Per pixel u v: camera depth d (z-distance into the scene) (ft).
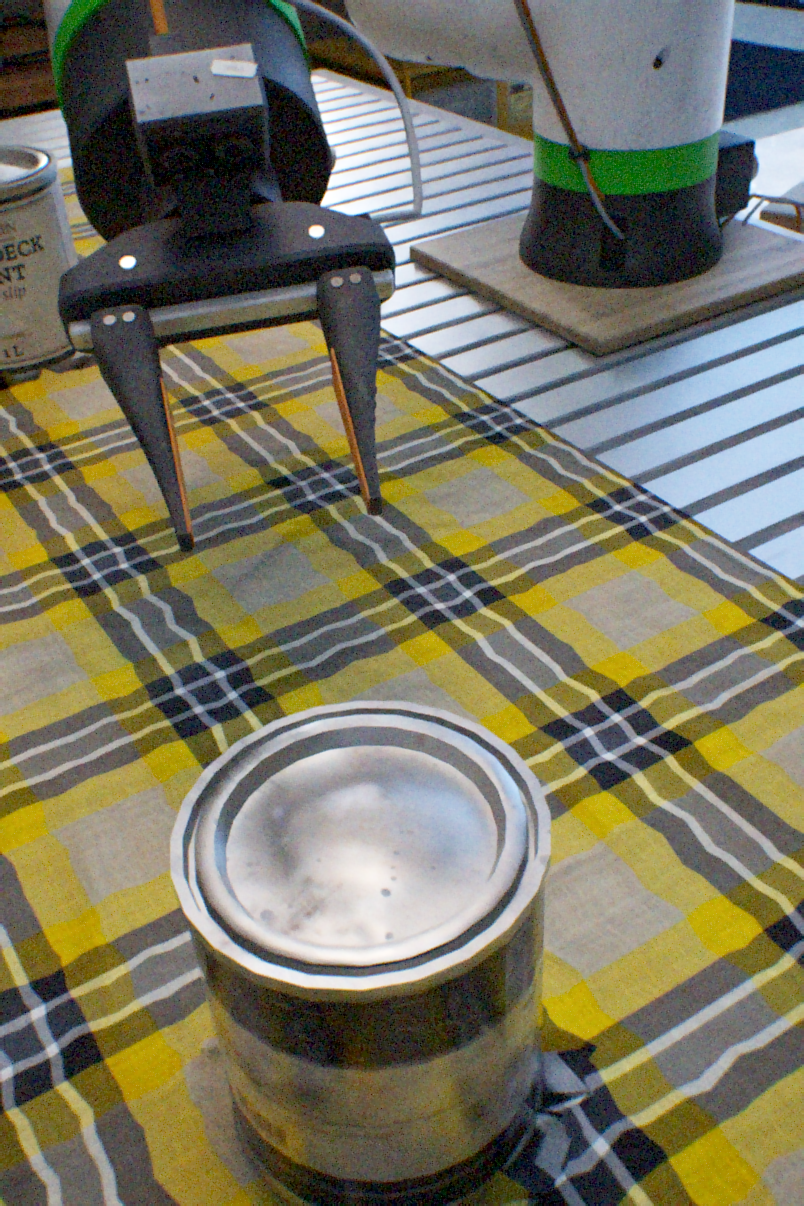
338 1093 1.002
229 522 2.174
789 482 2.184
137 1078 1.284
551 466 2.271
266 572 2.039
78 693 1.809
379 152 3.987
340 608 1.945
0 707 1.792
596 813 1.554
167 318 1.397
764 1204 1.140
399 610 1.932
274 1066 1.010
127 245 1.388
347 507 2.193
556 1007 1.321
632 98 2.618
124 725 1.744
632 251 2.806
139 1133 1.234
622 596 1.928
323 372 2.655
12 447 2.453
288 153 1.512
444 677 1.791
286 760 1.123
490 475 2.257
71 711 1.776
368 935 0.964
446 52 2.896
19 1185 1.197
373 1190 1.095
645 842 1.510
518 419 2.428
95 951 1.422
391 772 1.111
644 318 2.703
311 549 2.088
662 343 2.691
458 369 2.636
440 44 2.874
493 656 1.824
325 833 1.049
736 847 1.496
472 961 0.928
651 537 2.060
